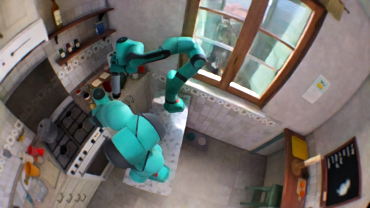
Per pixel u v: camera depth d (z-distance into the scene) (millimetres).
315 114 785
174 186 1351
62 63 655
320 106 701
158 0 761
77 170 664
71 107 917
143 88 1495
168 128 1099
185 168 1537
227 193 1320
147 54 619
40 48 462
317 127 849
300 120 941
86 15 734
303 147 925
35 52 426
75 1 561
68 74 870
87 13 759
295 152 886
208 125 1693
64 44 694
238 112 1282
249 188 1272
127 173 781
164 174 777
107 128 1036
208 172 1526
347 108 418
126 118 355
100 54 1204
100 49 1169
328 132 641
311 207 324
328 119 697
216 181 1441
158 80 1440
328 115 677
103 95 558
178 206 1167
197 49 735
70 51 725
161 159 374
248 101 1178
